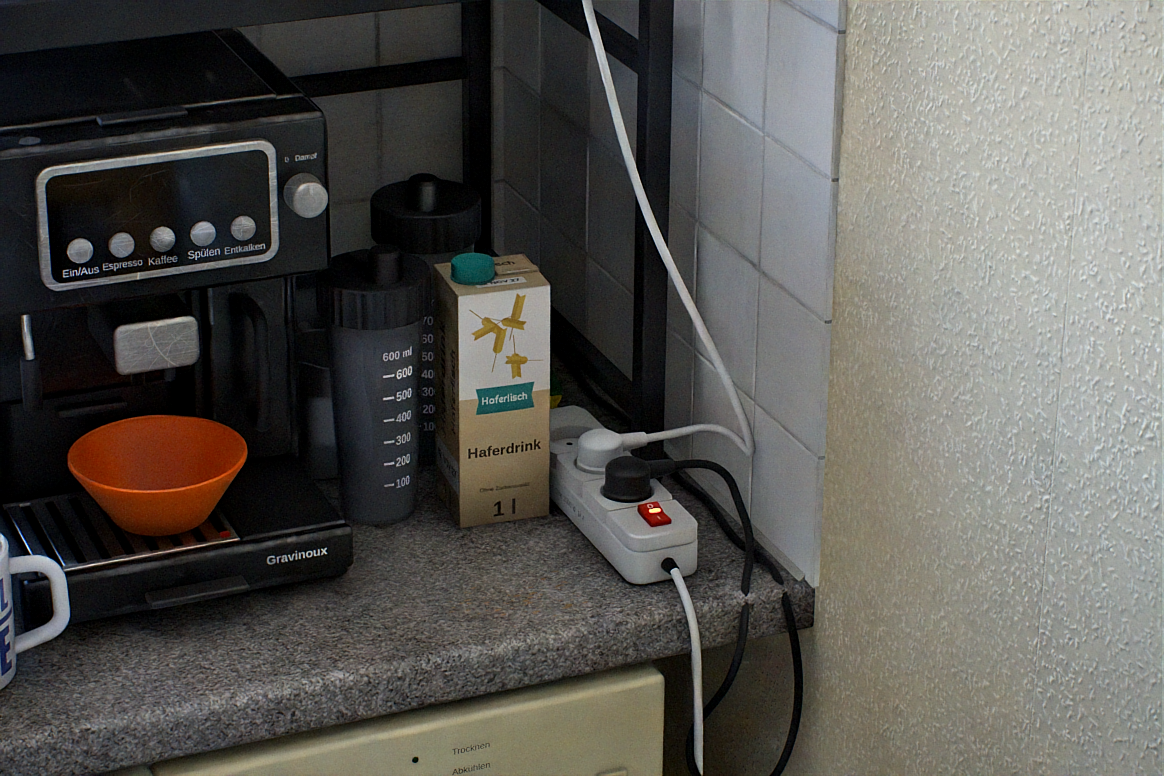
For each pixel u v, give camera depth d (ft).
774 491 6.915
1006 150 5.665
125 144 6.263
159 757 6.299
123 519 6.590
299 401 7.003
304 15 6.413
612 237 7.618
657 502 6.850
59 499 6.802
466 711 6.563
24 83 6.529
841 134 6.349
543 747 6.656
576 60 7.662
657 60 6.799
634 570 6.774
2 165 6.172
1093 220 5.408
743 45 6.696
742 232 6.859
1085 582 5.637
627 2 7.286
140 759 6.281
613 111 6.642
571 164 7.809
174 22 6.300
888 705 6.525
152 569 6.525
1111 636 5.578
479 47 7.924
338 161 8.089
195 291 6.777
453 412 6.972
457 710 6.566
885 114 6.124
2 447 6.805
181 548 6.583
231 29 6.965
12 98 6.433
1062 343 5.580
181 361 6.532
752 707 7.293
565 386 7.827
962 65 5.774
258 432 6.942
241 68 6.641
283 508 6.774
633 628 6.668
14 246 6.253
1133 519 5.439
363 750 6.462
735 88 6.772
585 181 7.734
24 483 6.841
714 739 7.556
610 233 7.626
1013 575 5.899
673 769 7.856
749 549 6.838
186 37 6.850
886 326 6.260
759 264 6.808
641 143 6.903
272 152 6.383
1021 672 5.930
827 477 6.678
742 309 6.926
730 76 6.788
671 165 7.187
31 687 6.345
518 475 7.049
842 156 6.360
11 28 6.161
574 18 7.192
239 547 6.600
